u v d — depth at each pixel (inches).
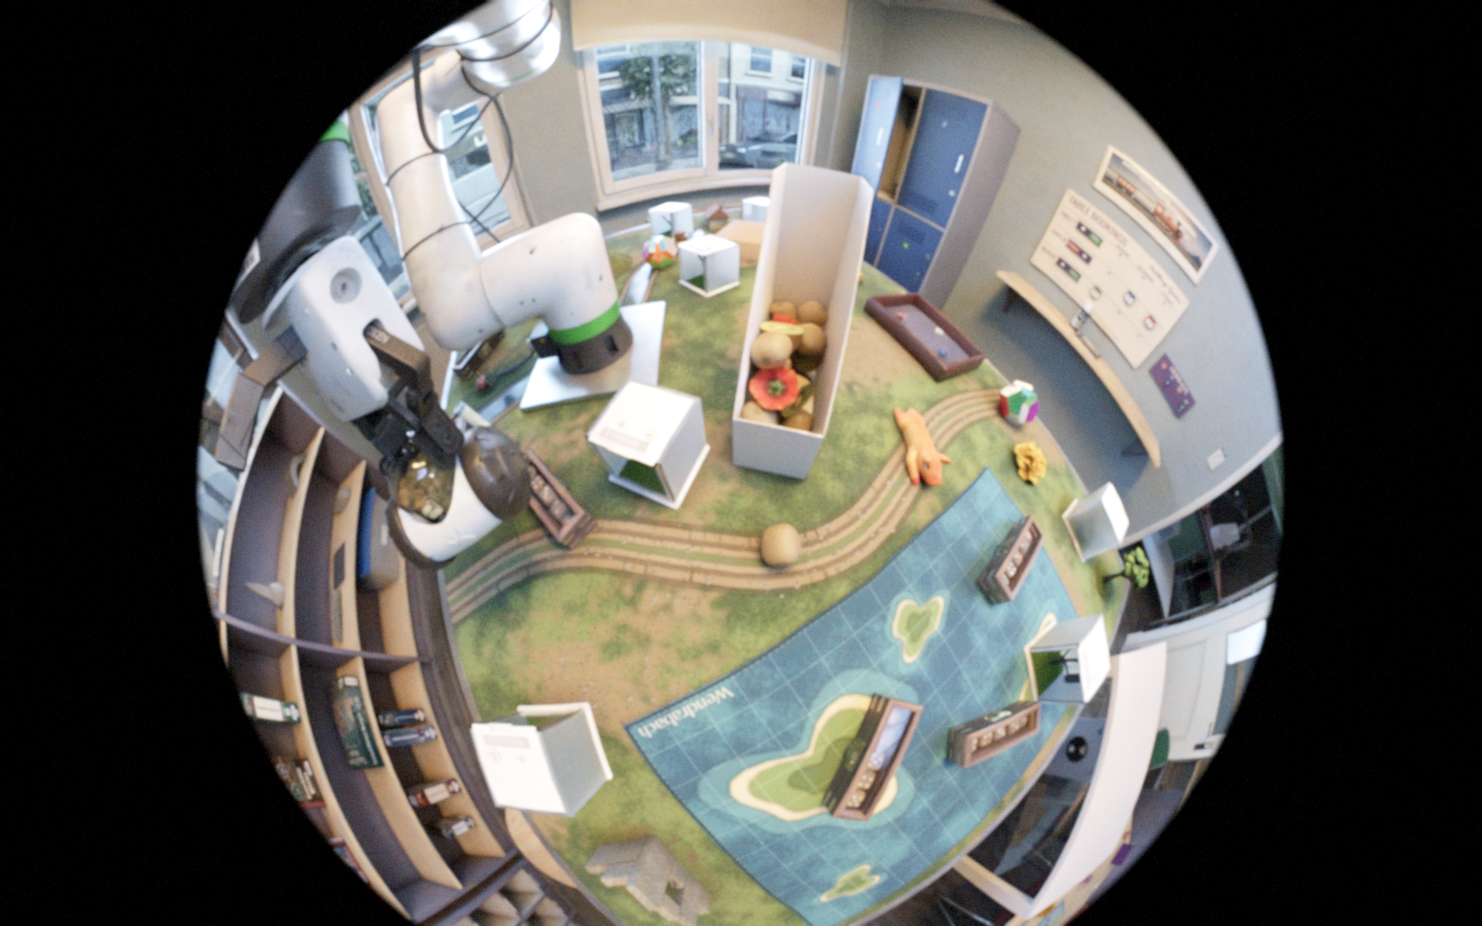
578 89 18.66
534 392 17.94
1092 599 12.39
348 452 29.20
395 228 18.62
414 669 30.09
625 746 10.04
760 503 15.44
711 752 10.13
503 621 12.04
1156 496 25.66
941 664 11.73
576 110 22.89
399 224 5.15
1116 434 34.21
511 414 17.77
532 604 12.62
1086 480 45.66
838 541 14.66
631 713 10.81
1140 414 25.50
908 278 56.98
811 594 13.52
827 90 32.12
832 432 17.51
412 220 5.45
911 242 49.97
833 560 14.24
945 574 13.76
